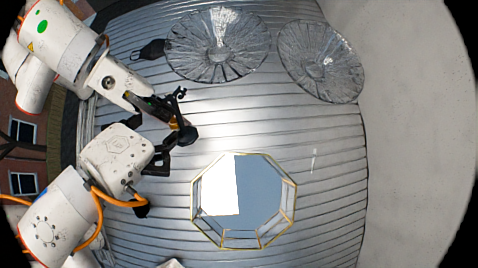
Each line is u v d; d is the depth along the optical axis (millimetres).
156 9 639
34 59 86
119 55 589
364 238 437
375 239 366
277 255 451
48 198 74
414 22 160
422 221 166
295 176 501
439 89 147
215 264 445
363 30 407
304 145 517
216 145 519
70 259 83
